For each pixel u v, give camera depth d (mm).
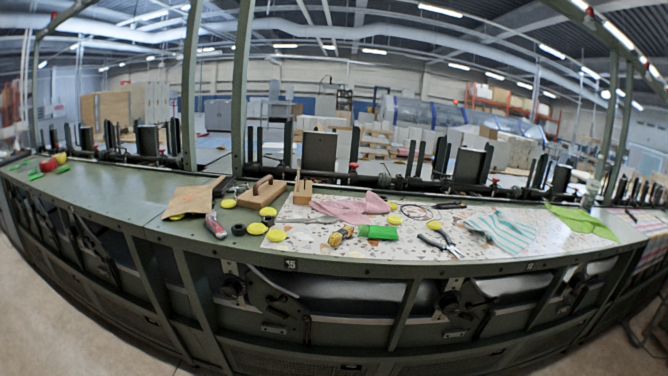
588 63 5722
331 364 719
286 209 727
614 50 661
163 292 681
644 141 5962
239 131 867
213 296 707
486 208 859
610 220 767
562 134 13220
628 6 1443
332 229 642
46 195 502
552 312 741
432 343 736
